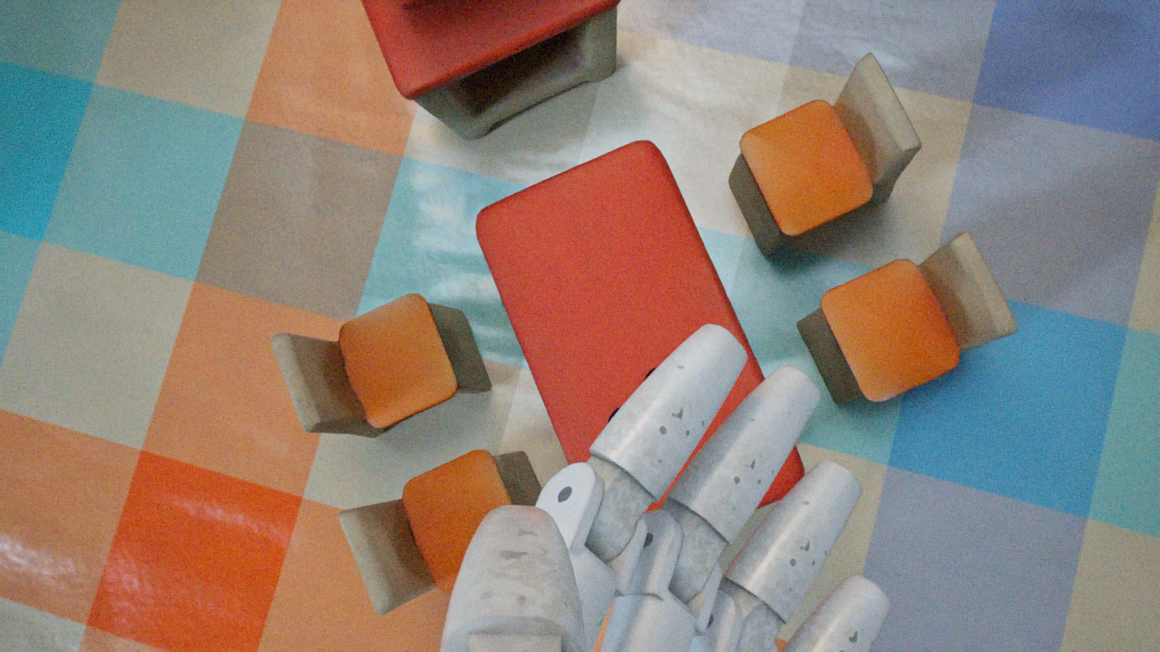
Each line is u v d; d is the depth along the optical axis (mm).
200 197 355
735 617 169
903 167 280
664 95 340
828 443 317
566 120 343
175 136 359
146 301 352
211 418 343
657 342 275
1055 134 322
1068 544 305
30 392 352
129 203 358
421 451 333
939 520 310
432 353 300
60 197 361
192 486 341
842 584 187
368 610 328
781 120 297
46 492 347
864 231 325
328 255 346
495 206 286
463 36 291
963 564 308
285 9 361
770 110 334
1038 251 318
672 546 161
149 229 356
